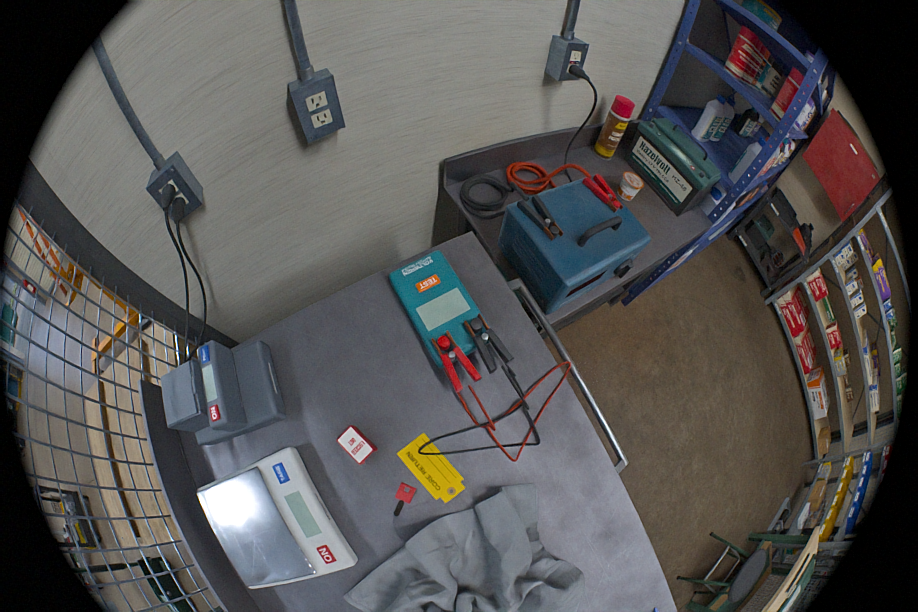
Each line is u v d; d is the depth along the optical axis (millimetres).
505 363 464
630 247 561
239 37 229
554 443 435
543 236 560
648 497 1158
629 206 793
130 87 142
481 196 780
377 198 752
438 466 422
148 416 340
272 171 515
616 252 554
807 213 1041
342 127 470
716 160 700
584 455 428
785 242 1404
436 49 439
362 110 504
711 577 887
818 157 593
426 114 585
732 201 674
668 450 1238
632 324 1470
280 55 309
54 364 1144
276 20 241
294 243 729
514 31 443
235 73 287
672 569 976
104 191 241
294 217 657
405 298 480
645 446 1252
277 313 939
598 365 1394
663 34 472
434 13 357
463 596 318
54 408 950
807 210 1030
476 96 590
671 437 1261
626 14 407
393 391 460
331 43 339
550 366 477
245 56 270
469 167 760
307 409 445
